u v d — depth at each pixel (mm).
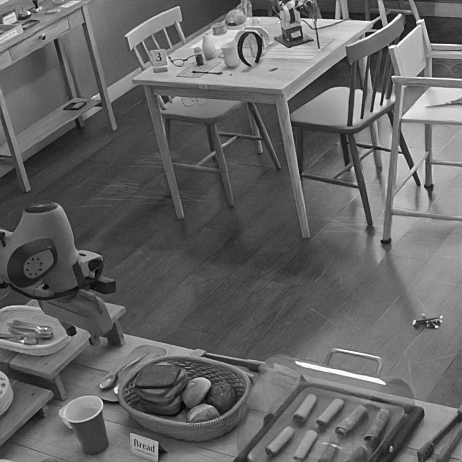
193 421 2517
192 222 5123
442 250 4620
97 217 5303
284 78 4505
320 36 4894
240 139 5858
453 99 4573
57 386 2694
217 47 4956
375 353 4062
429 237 4725
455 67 6342
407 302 4322
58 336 2771
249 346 4203
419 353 4027
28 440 2600
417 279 4454
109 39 6510
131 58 6721
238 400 2632
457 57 4553
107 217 5288
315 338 4193
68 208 5435
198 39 5097
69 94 6209
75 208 5423
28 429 2638
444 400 3778
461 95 4599
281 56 4734
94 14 6352
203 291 4587
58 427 2631
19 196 5643
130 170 5716
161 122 4897
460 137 5528
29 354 2725
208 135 5557
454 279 4419
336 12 6623
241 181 5422
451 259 4550
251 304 4454
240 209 5169
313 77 4687
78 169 5825
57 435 2604
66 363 2691
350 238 4803
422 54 4581
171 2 6968
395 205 5006
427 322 4178
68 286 2135
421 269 4515
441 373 3909
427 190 5090
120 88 6661
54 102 6187
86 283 2170
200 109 5096
